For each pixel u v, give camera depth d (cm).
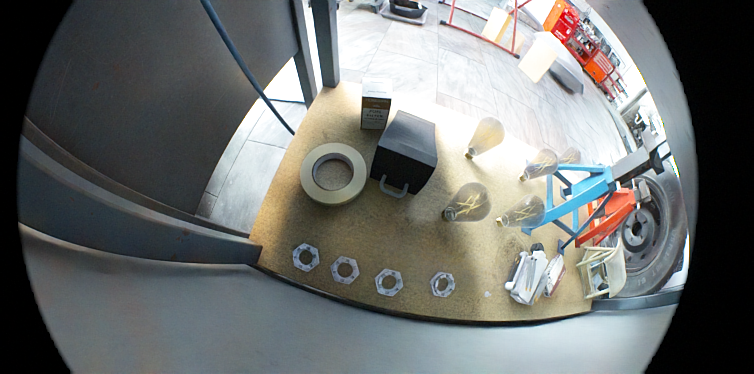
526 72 96.0
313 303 28.1
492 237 34.9
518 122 75.6
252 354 9.2
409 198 37.7
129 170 12.5
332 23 30.6
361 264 33.2
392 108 45.6
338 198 35.4
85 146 5.3
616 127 111.1
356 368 11.8
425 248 34.3
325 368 10.8
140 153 13.8
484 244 34.4
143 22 6.3
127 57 6.9
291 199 37.1
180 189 22.4
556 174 34.4
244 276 27.2
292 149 41.0
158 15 7.6
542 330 22.1
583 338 10.5
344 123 43.6
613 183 15.0
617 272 15.5
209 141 26.4
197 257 16.6
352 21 103.8
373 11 107.6
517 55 101.8
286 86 77.2
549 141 73.4
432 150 32.6
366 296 31.2
